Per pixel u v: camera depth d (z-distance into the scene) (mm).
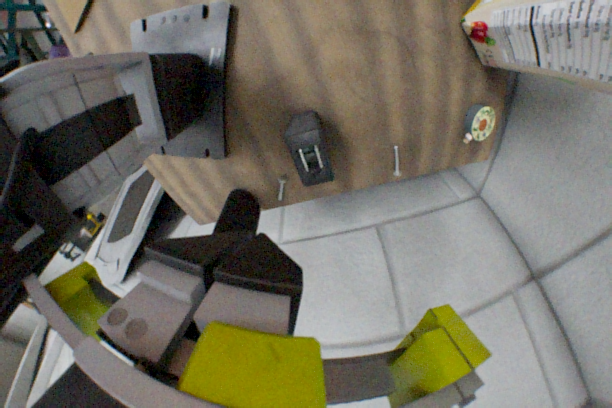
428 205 277
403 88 129
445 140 163
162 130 95
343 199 370
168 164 197
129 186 1037
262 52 111
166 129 99
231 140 179
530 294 81
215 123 153
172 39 78
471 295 139
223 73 116
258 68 122
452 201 259
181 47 87
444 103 129
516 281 107
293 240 339
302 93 143
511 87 86
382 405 91
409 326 157
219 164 203
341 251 283
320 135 119
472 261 170
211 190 236
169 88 79
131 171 70
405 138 171
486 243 172
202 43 89
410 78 119
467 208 231
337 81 133
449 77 106
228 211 190
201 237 64
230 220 185
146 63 55
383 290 209
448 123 146
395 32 88
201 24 75
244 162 202
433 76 111
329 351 170
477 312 119
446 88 116
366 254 262
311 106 153
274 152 193
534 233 97
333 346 175
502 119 125
